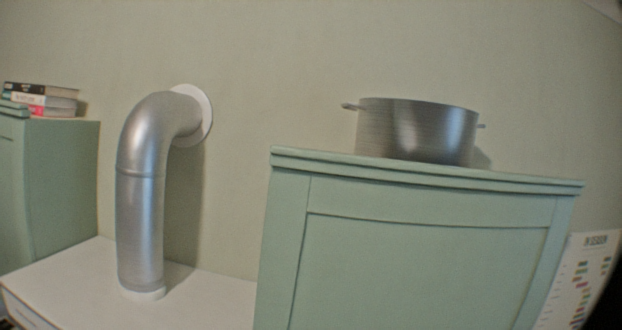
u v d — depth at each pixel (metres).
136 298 0.575
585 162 0.685
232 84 0.816
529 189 0.411
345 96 0.783
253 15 0.811
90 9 0.881
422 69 0.760
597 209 0.670
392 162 0.431
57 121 0.667
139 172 0.580
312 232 0.477
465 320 0.442
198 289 0.706
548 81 0.709
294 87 0.798
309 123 0.793
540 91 0.714
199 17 0.829
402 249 0.460
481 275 0.441
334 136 0.786
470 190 0.441
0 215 0.577
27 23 0.931
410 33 0.764
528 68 0.719
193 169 0.827
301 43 0.796
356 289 0.468
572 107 0.695
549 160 0.708
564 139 0.700
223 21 0.821
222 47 0.820
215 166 0.820
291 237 0.473
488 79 0.737
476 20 0.740
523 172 0.720
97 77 0.870
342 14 0.785
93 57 0.874
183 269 0.797
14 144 0.553
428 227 0.456
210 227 0.822
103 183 0.865
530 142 0.718
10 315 0.407
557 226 0.414
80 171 0.780
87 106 0.874
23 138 0.548
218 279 0.782
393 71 0.769
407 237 0.460
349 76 0.782
